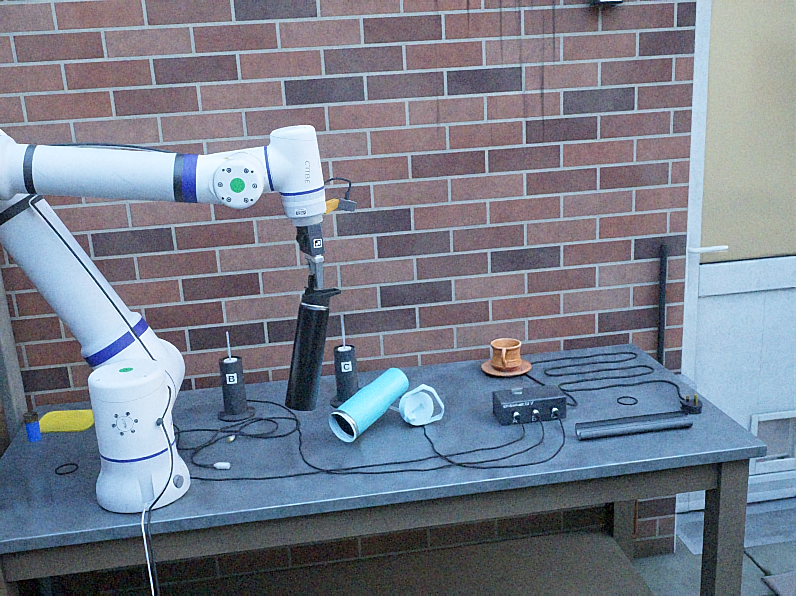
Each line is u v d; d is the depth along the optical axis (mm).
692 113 2525
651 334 2693
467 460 1949
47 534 1735
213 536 1835
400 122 2392
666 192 2572
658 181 2558
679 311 2687
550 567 2581
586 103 2460
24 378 2423
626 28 2419
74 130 2265
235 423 2219
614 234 2582
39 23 2182
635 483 1964
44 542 1736
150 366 1822
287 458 2008
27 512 1827
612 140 2502
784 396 3120
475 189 2478
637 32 2427
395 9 2308
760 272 2951
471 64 2379
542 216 2531
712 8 2693
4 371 2309
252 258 2431
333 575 2602
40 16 2178
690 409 2125
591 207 2548
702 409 2147
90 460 2054
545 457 1942
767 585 2741
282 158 1851
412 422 2096
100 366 1909
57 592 2558
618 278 2624
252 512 1790
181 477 1845
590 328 2655
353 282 2496
